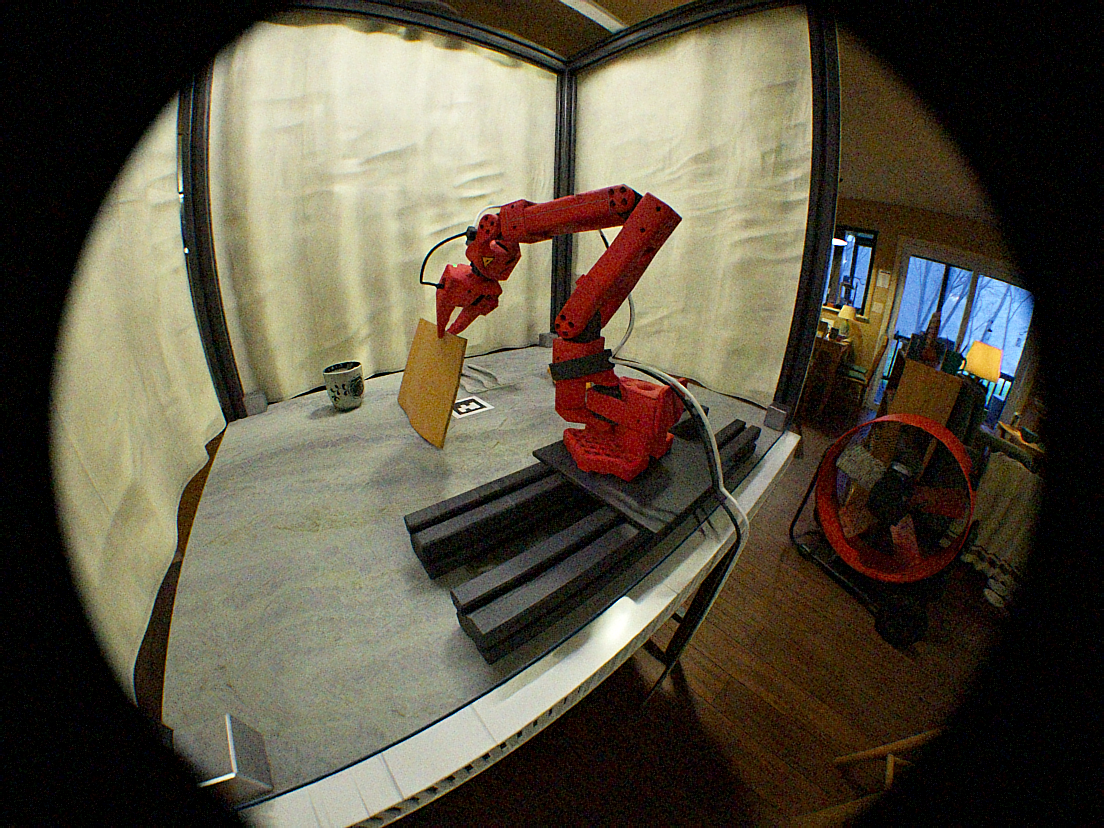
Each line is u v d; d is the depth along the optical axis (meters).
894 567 0.898
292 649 0.162
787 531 1.371
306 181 0.439
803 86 0.310
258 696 0.126
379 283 0.616
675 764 0.586
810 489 1.212
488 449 0.416
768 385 0.561
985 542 0.782
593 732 0.687
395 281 0.637
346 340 0.603
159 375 0.257
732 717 0.679
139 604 0.133
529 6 0.852
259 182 0.379
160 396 0.259
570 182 0.736
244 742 0.088
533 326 0.923
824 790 0.419
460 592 0.184
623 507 0.252
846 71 0.792
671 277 0.661
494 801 0.514
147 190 0.203
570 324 0.281
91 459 0.120
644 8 0.813
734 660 0.846
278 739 0.108
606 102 0.591
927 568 0.737
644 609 0.220
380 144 0.486
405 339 0.710
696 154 0.503
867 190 2.103
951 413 0.945
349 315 0.588
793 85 0.321
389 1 0.299
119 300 0.180
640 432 0.281
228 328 0.446
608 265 0.244
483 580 0.194
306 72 0.330
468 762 0.124
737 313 0.561
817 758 0.504
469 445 0.424
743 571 1.184
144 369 0.230
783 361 0.480
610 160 0.648
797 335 0.449
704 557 0.263
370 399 0.559
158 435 0.249
